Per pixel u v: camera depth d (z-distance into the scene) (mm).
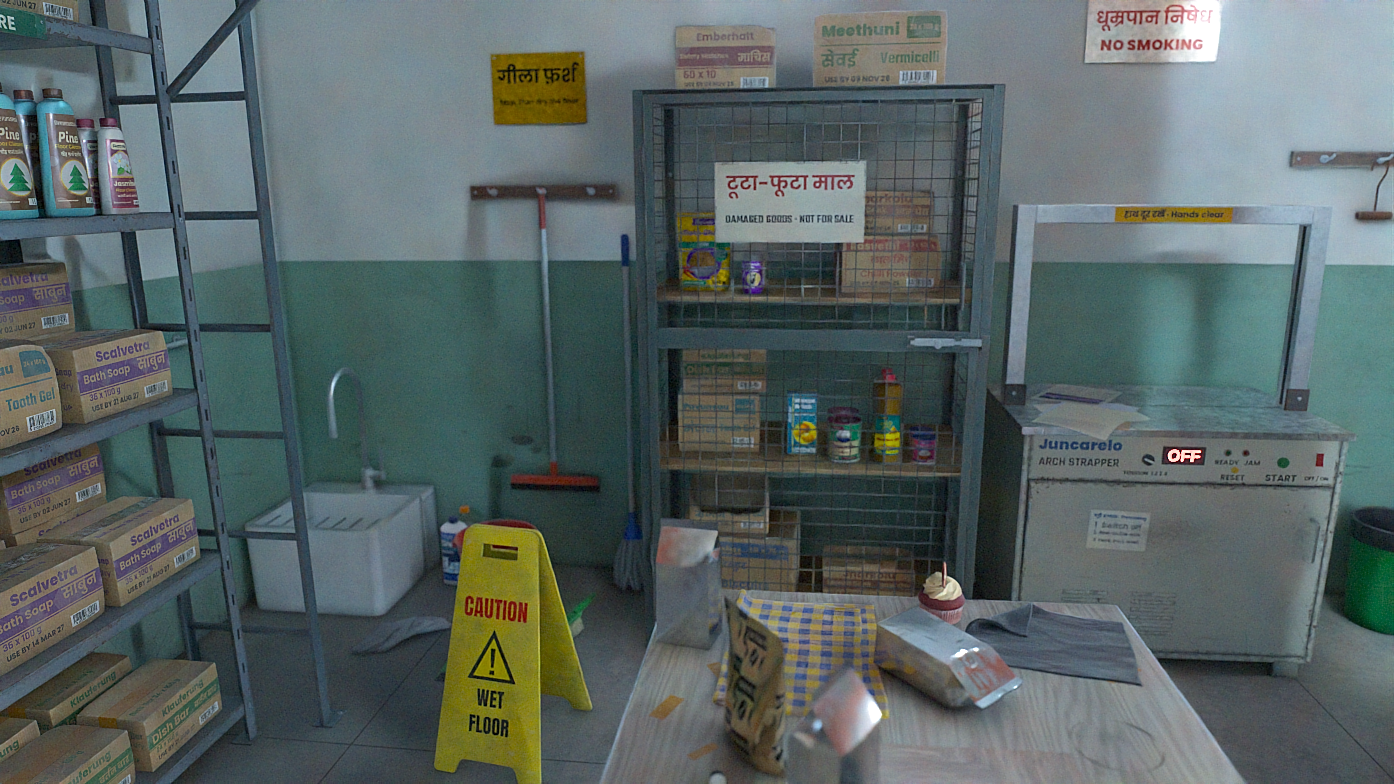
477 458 3416
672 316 3178
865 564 2918
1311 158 2822
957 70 2903
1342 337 2951
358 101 3154
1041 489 2554
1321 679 2605
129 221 1902
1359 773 2176
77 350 1810
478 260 3237
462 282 3263
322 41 3119
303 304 3355
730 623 1055
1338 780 2153
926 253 2632
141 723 2014
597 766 2257
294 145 3218
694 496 3073
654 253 2543
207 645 2862
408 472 3464
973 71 2898
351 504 3368
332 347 3381
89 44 1978
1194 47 2798
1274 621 2563
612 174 3110
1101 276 2998
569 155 3112
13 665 1678
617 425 3320
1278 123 2825
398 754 2305
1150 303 3000
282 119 3201
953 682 1108
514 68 3059
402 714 2484
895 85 2376
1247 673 2648
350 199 3240
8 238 1603
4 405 1649
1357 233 2871
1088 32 2824
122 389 1933
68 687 2141
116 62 2493
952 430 3073
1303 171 2848
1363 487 3055
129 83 2545
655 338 2599
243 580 3135
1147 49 2815
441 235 3231
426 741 2361
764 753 990
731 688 1032
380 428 3435
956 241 3006
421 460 3446
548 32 3025
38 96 2234
